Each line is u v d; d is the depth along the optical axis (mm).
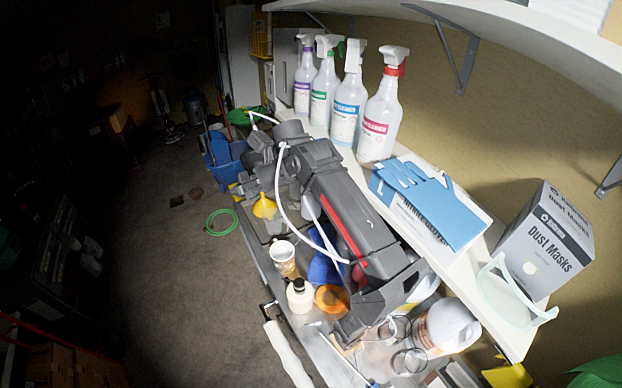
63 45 1223
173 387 943
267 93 1155
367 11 396
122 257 1583
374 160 494
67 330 789
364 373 512
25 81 933
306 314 641
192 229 1902
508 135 343
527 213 273
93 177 2419
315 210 865
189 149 2918
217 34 1442
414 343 514
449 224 315
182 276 1554
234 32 1180
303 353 1240
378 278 256
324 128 661
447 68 404
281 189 1027
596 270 194
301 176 351
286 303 663
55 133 1749
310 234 842
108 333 931
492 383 406
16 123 1121
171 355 1102
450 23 247
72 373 451
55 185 1594
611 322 141
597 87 98
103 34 1605
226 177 2051
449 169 515
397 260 260
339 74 748
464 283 311
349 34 608
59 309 684
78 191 2176
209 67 3048
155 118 3055
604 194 170
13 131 1092
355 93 476
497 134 365
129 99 2562
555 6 62
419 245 368
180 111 3258
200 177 2455
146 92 2683
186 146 2982
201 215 2033
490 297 288
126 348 1037
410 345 535
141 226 1867
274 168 416
